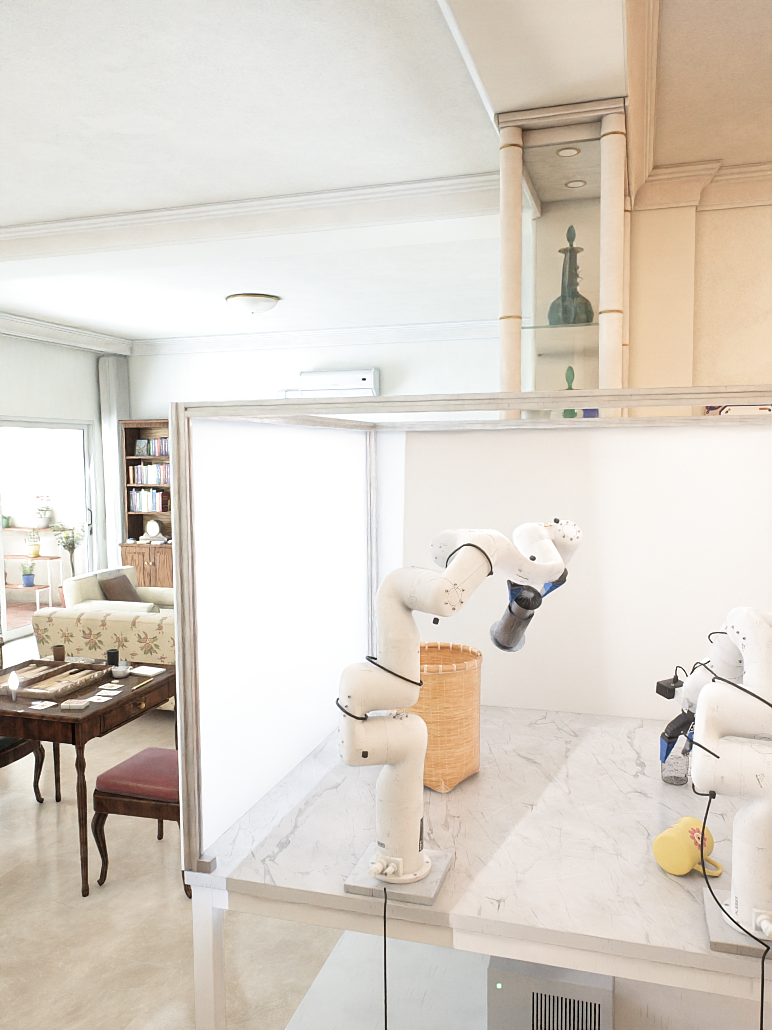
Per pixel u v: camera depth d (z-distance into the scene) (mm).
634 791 2032
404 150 3378
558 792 2030
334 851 1740
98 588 6696
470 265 5474
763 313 3686
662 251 3699
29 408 7809
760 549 2448
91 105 2917
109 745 4897
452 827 1846
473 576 1568
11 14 2311
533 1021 2035
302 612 2244
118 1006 2580
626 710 2598
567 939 1443
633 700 2590
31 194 3905
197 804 1655
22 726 3236
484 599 2706
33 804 4079
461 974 2357
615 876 1628
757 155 3471
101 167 3546
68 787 4284
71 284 5971
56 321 7615
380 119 3061
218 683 1794
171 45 2494
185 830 1657
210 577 1753
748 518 2451
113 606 6415
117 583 6802
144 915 3088
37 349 7902
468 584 1561
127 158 3441
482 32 2122
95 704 3289
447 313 7363
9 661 6918
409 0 2257
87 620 5307
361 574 2725
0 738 3760
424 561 2757
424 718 2023
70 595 6528
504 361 2698
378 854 1599
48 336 7735
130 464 8849
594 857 1704
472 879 1621
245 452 1903
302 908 1604
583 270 3425
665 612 2541
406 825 1581
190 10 2298
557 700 2660
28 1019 2524
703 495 2483
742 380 3732
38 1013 2550
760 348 3700
